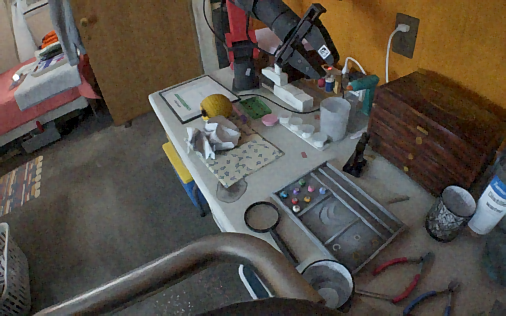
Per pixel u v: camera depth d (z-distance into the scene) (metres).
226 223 0.484
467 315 0.287
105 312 0.069
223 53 1.124
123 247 1.259
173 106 0.808
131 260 1.200
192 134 0.620
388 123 0.513
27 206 1.501
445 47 0.526
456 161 0.390
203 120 0.723
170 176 1.640
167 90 0.901
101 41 1.711
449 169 0.410
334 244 0.421
